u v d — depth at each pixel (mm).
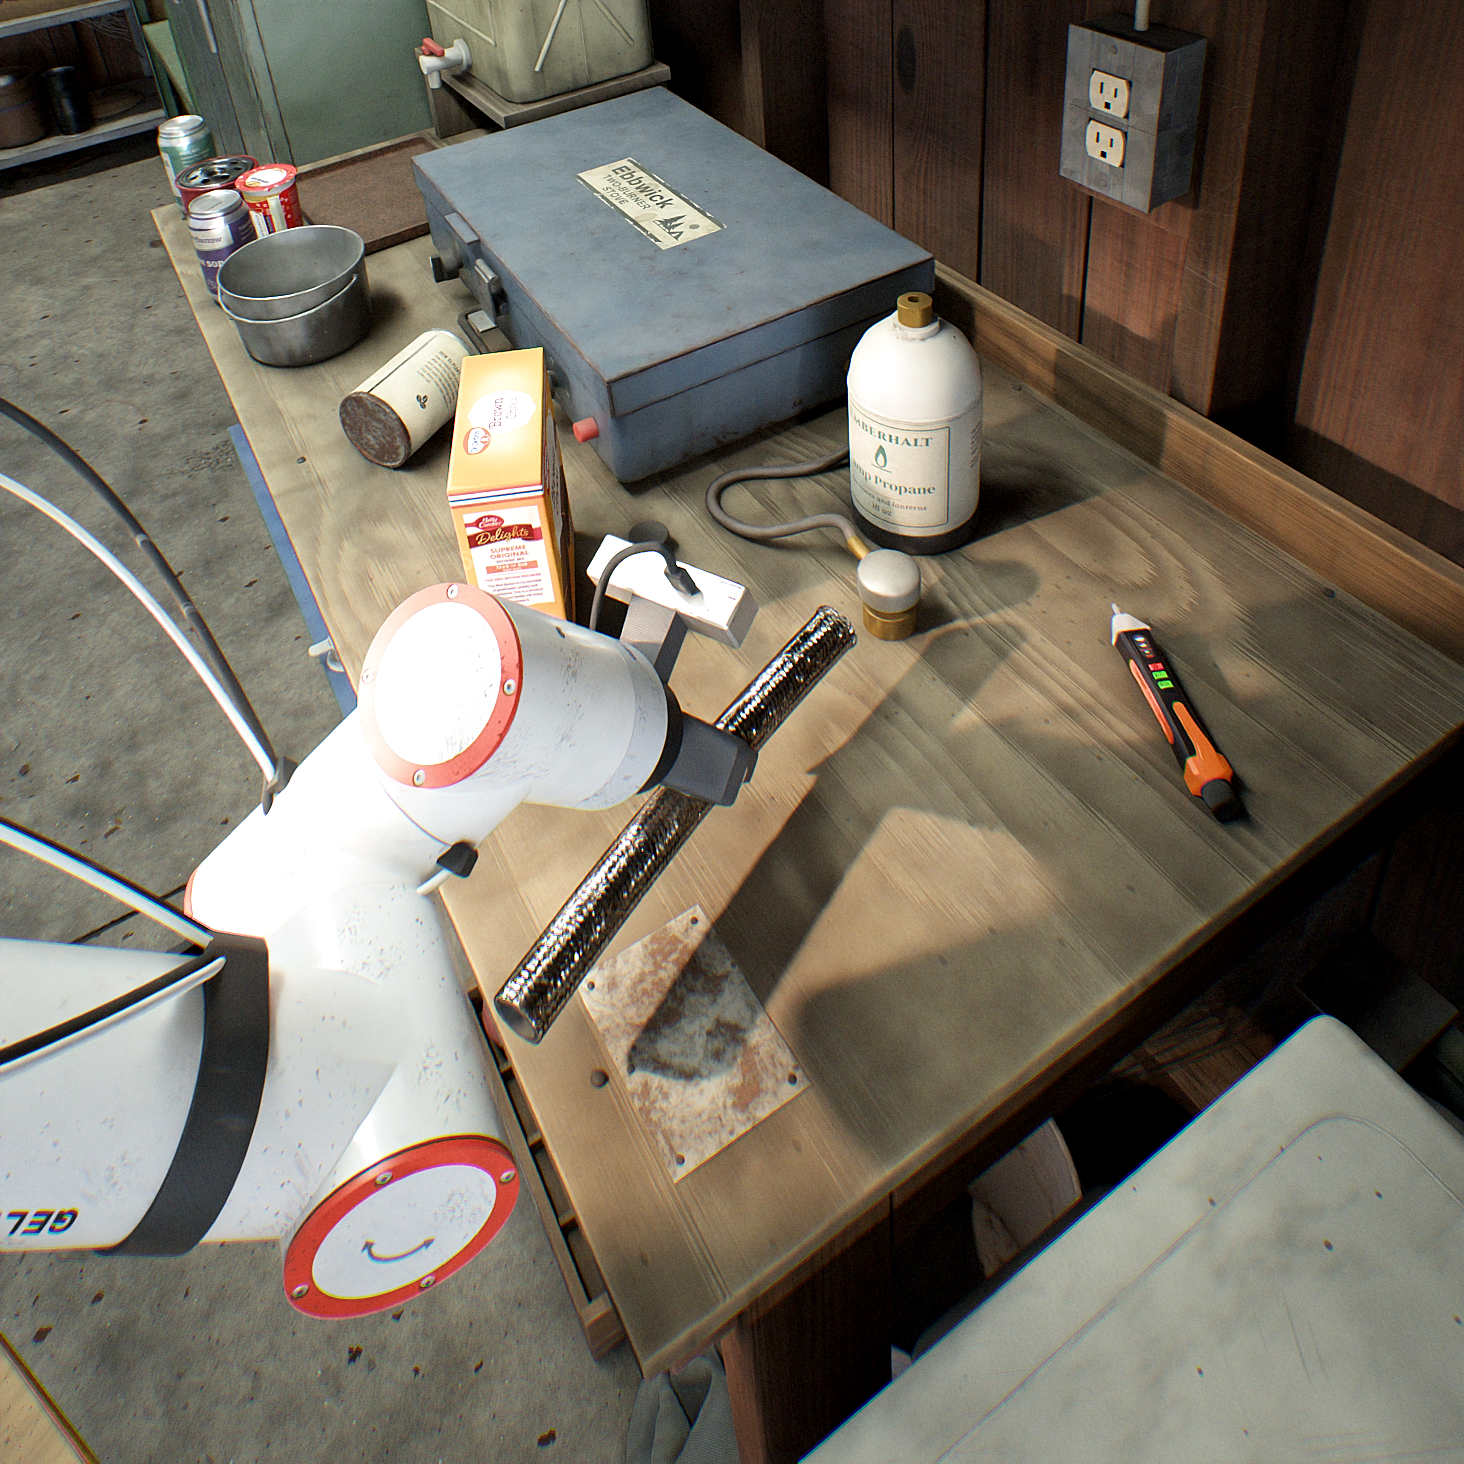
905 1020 625
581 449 1067
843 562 915
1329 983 774
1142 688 780
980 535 925
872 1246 613
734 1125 590
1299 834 691
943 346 857
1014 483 973
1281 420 983
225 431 2504
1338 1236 541
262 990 400
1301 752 737
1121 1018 668
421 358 1085
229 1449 1102
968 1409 503
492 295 1154
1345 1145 570
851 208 1150
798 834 722
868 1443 497
